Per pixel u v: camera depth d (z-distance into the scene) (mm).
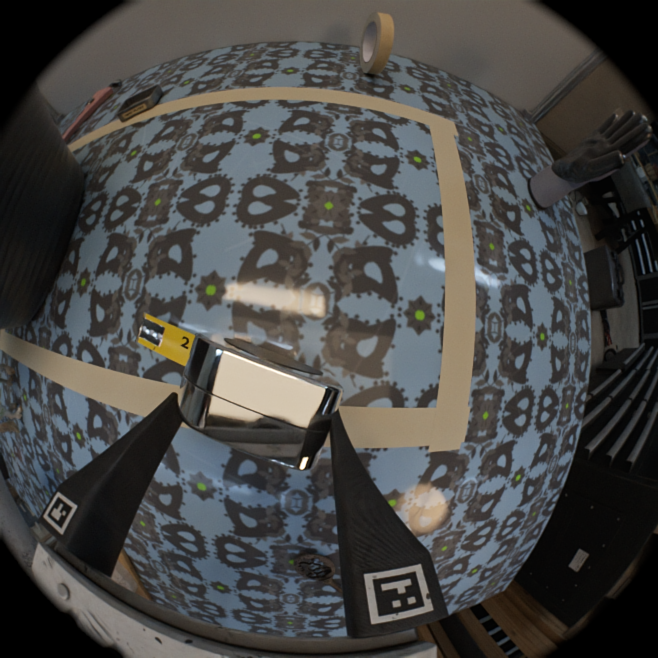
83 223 164
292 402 99
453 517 188
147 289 173
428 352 195
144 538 149
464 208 210
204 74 192
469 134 225
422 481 187
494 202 217
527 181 231
